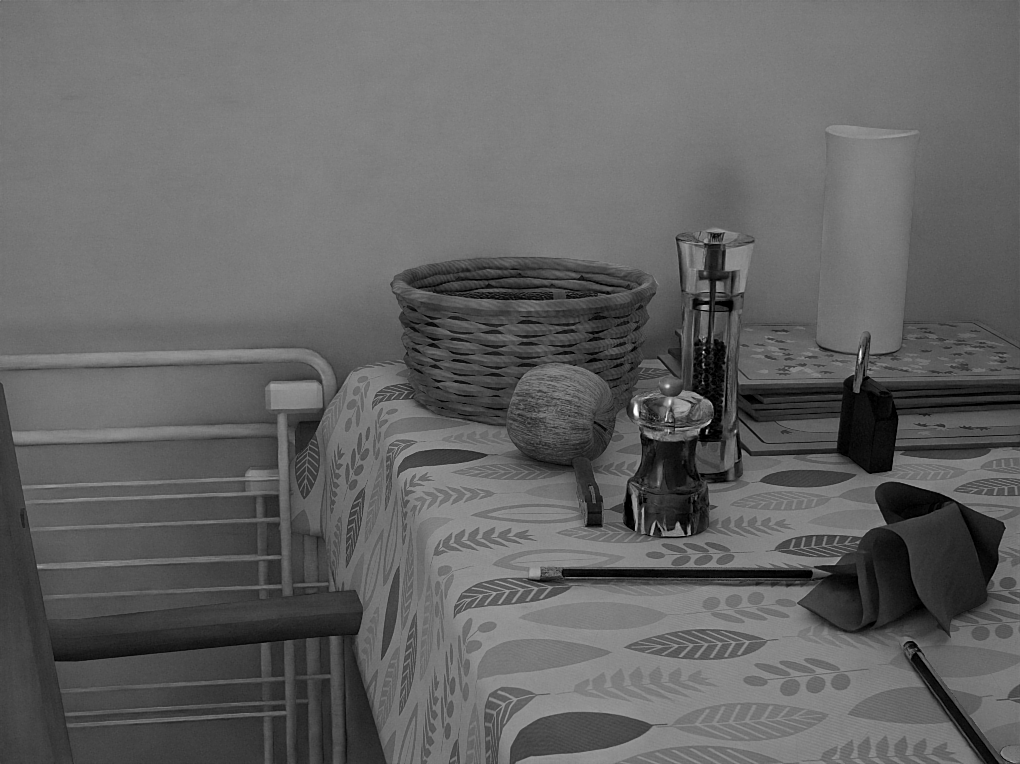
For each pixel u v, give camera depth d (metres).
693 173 1.458
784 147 1.465
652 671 0.786
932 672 0.774
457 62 1.397
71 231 1.385
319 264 1.427
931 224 1.507
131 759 1.527
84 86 1.354
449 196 1.428
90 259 1.394
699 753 0.704
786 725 0.734
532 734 0.722
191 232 1.401
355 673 1.540
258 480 1.403
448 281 1.333
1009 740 0.722
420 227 1.432
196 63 1.363
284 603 1.201
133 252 1.398
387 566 1.142
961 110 1.481
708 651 0.813
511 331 1.180
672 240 1.472
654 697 0.757
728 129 1.452
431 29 1.386
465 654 0.837
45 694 0.501
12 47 1.337
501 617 0.849
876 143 1.262
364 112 1.397
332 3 1.367
